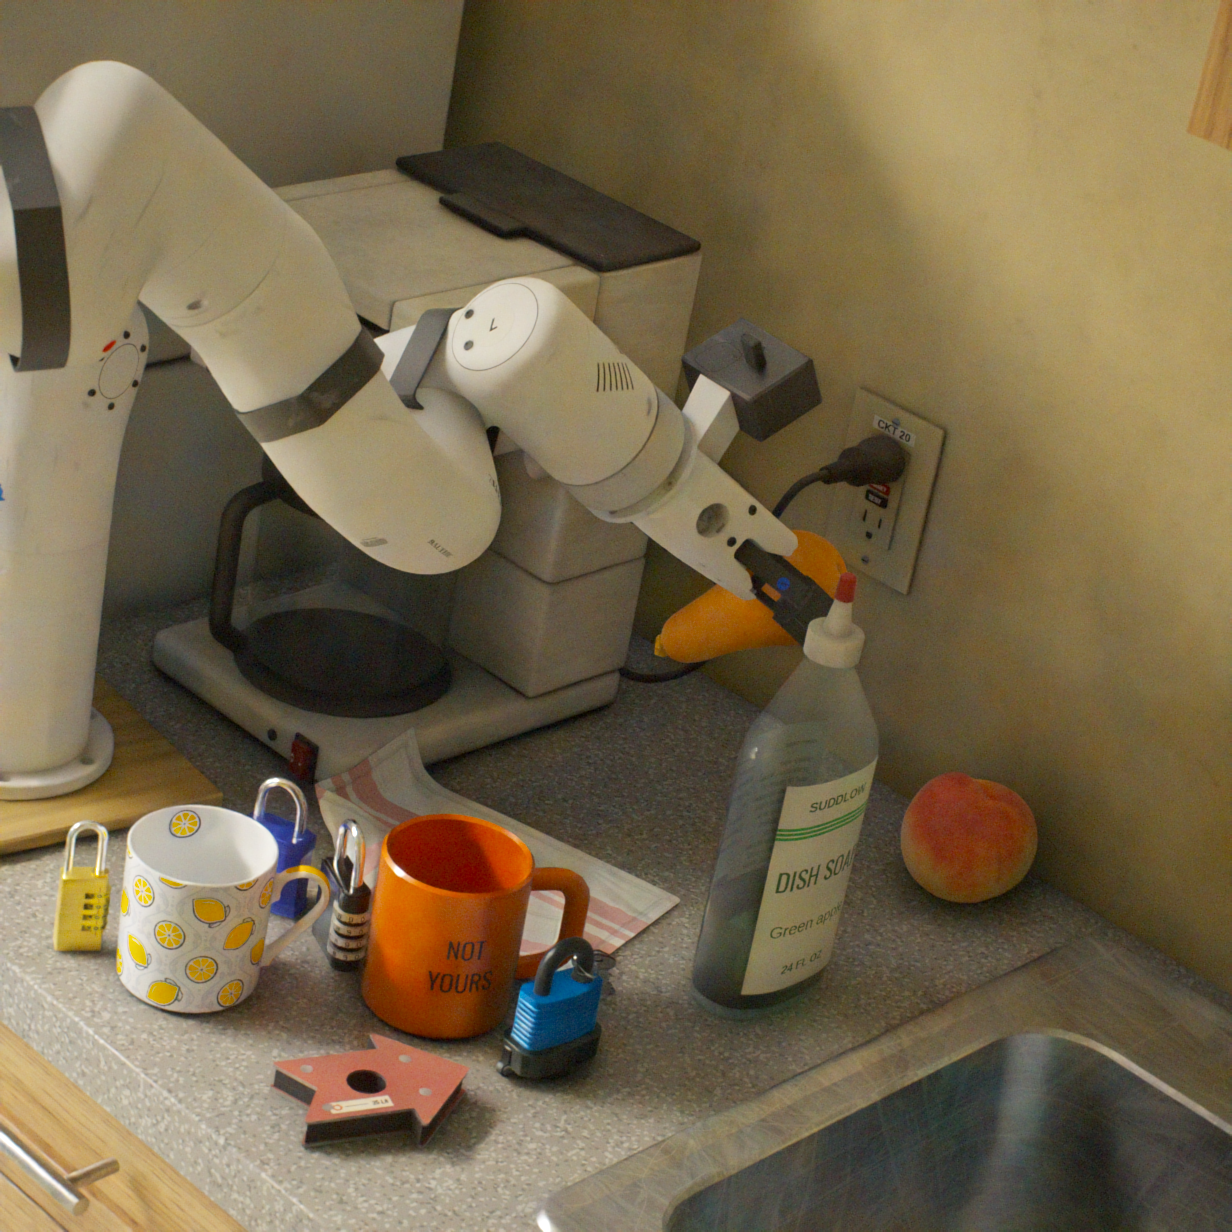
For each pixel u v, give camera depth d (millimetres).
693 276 1928
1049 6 1821
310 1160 1596
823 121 1959
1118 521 1867
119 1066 1650
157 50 1910
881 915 1898
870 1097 1725
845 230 1966
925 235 1922
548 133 2131
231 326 1543
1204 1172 1771
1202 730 1858
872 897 1915
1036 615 1927
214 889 1651
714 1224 1652
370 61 2043
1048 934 1911
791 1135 1680
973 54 1867
